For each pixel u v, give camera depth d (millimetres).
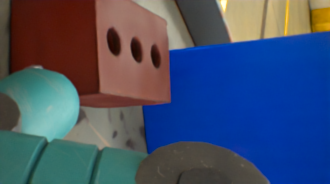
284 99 283
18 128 140
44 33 199
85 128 260
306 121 279
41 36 199
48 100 157
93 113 268
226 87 298
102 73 188
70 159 82
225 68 297
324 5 9183
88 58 188
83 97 197
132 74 212
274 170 291
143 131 328
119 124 296
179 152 88
